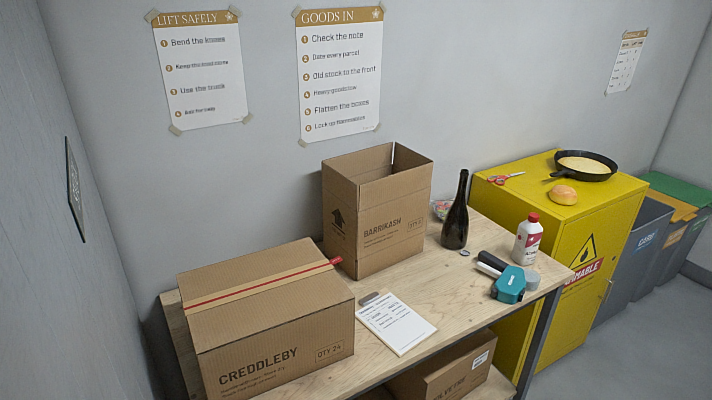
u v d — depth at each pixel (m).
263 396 1.038
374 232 1.352
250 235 1.437
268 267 1.137
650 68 2.300
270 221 1.454
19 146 0.327
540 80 1.866
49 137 0.503
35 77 0.532
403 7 1.355
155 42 1.042
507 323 1.945
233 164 1.291
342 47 1.305
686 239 2.568
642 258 2.308
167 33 1.046
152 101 1.097
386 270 1.459
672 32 2.255
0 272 0.205
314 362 1.083
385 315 1.271
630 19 2.010
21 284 0.233
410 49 1.439
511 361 1.985
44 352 0.239
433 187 1.812
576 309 2.039
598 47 1.978
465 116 1.721
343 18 1.264
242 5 1.107
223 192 1.315
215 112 1.190
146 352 1.173
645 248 2.258
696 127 2.588
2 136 0.285
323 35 1.256
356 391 1.075
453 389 1.670
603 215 1.729
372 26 1.326
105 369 0.425
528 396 2.055
